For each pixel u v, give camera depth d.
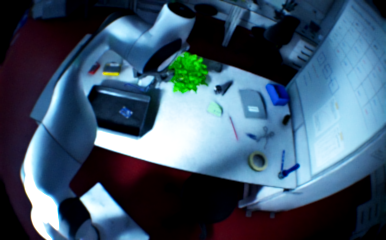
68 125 0.242
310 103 1.062
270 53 3.067
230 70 1.331
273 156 1.049
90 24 2.387
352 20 0.660
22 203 0.905
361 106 0.628
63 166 0.234
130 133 0.900
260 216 1.587
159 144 0.915
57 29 2.185
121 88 1.022
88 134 0.271
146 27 0.351
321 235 1.570
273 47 2.296
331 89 0.877
